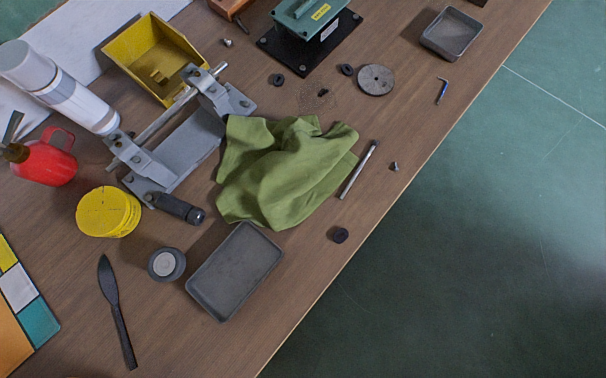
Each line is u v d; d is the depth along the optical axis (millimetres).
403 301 1245
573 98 1529
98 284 495
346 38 642
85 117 511
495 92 1542
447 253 1302
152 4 614
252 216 524
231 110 540
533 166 1419
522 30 646
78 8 515
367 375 1165
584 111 1506
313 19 566
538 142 1456
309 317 1230
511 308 1233
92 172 555
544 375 1160
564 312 1227
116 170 555
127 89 608
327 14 569
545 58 1604
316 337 1207
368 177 547
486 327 1212
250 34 647
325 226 521
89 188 545
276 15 569
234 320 477
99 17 551
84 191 544
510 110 1510
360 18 646
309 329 1216
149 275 456
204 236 518
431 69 617
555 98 1529
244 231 517
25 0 427
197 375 454
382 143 567
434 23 640
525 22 652
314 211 529
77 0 506
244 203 529
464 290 1256
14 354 461
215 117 561
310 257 506
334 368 1173
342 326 1218
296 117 539
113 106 597
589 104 1518
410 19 657
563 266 1281
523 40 1641
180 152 550
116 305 481
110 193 491
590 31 1658
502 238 1319
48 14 462
